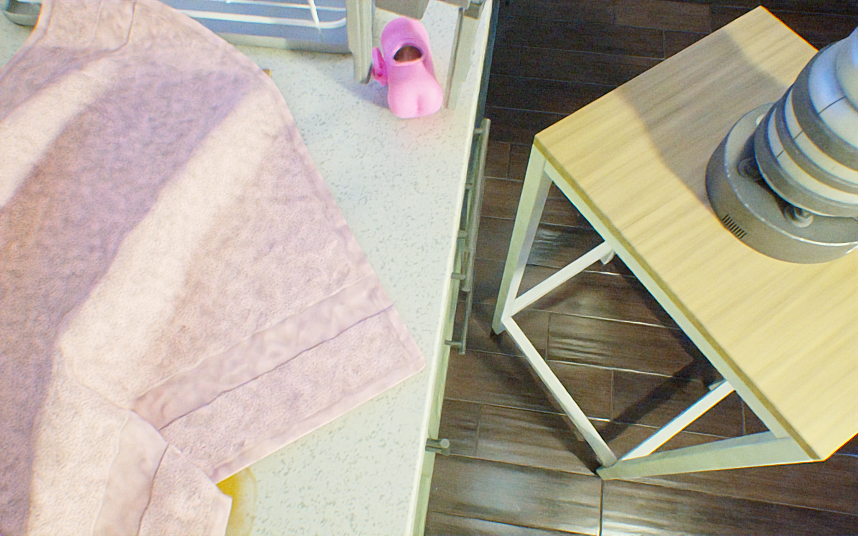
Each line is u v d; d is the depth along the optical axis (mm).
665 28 1675
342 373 361
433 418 879
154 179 421
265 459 345
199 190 388
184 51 469
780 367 498
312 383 359
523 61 1640
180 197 378
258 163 423
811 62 450
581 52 1648
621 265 1374
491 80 1616
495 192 1467
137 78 460
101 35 480
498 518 1158
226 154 403
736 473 1177
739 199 518
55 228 406
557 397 1126
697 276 535
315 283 386
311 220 406
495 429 1229
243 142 415
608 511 1156
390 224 407
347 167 428
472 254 636
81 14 474
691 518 1146
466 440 1222
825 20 1668
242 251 395
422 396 357
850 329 510
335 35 480
